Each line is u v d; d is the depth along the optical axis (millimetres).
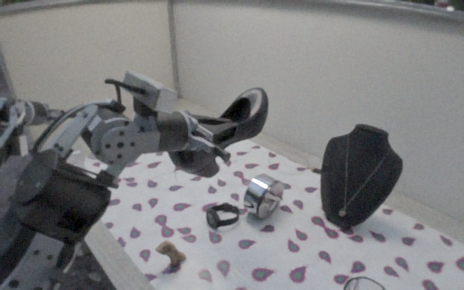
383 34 692
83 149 1024
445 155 692
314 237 676
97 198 284
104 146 269
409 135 746
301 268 598
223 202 741
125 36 1191
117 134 273
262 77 1055
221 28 1108
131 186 836
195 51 1285
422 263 601
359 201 646
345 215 675
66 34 1011
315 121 960
